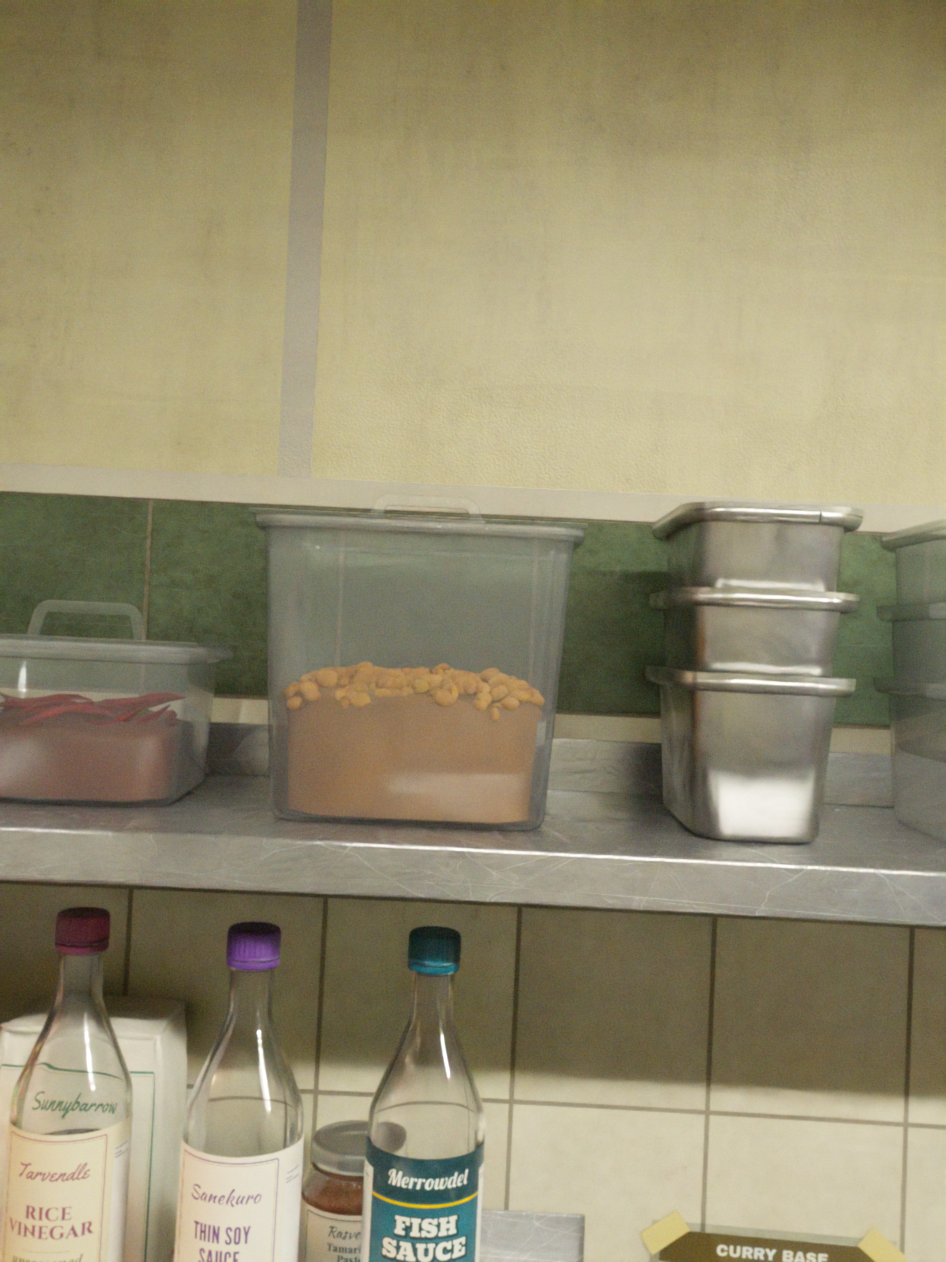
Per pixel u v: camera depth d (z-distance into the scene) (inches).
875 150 37.60
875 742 37.47
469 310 37.65
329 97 37.73
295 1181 29.18
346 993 37.53
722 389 37.58
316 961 37.54
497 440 37.62
